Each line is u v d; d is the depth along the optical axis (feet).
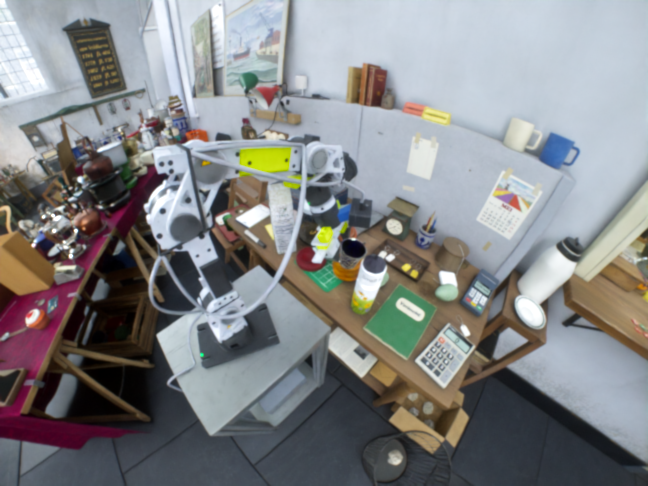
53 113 8.200
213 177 0.773
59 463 1.644
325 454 2.627
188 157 0.651
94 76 9.033
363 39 2.292
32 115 7.242
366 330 1.851
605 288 1.496
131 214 3.453
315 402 3.290
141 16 8.487
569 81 1.099
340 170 1.324
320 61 2.952
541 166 1.460
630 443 1.449
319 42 2.738
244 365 1.484
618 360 1.504
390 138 2.569
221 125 5.902
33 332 1.351
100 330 3.250
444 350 1.633
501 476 2.041
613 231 1.228
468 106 1.956
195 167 0.697
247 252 6.020
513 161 1.650
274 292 2.022
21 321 1.397
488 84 1.664
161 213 0.711
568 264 1.491
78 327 3.390
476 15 1.320
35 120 7.483
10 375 0.898
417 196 2.730
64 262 2.199
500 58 1.427
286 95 3.515
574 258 1.438
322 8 2.318
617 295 1.407
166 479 1.995
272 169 0.977
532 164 1.519
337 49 2.633
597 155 1.194
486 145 1.781
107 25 7.718
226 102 5.011
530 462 2.083
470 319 1.913
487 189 1.997
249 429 1.660
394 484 2.140
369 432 2.894
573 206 1.561
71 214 2.786
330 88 3.151
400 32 1.939
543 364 2.477
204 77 5.432
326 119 3.125
